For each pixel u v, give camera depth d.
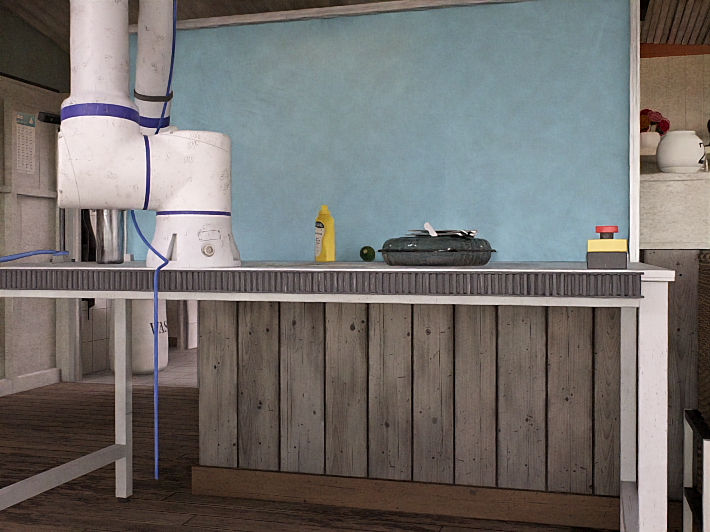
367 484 3.034
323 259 2.726
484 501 2.920
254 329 3.171
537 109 2.748
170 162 1.681
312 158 2.965
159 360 6.514
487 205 2.785
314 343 3.106
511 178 2.769
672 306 2.767
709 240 2.692
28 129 5.793
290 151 2.983
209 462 3.227
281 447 3.145
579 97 2.699
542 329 2.882
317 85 2.960
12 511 3.021
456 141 2.820
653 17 4.995
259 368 3.167
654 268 1.569
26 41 5.751
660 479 1.419
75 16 1.686
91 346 6.539
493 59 2.778
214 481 3.198
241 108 3.043
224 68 3.060
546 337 2.901
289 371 3.134
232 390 3.198
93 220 6.563
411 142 2.866
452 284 1.477
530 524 2.871
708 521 2.221
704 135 4.898
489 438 2.933
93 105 1.639
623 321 2.609
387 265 1.987
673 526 2.753
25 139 5.763
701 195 2.697
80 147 1.626
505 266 1.822
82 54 1.671
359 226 2.926
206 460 3.230
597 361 2.834
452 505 2.950
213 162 1.716
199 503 3.115
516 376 2.907
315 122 2.963
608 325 2.823
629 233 2.634
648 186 2.741
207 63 3.083
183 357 7.490
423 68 2.851
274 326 3.149
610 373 2.823
